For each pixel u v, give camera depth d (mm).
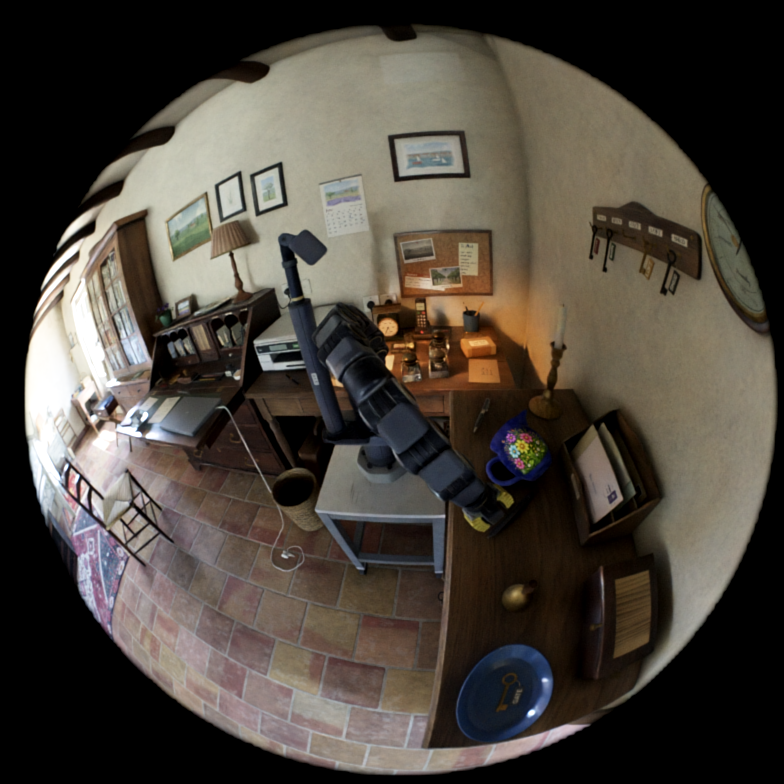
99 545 958
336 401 711
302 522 1279
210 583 1043
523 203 966
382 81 604
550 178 663
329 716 508
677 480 289
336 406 714
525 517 489
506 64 359
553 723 105
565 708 132
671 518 282
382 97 681
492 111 672
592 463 469
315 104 696
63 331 1642
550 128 475
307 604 1019
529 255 1120
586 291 654
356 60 473
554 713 132
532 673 229
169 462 1845
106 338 1412
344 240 1195
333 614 980
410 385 1015
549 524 464
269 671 682
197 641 706
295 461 1417
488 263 1171
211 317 1247
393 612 985
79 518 1074
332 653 813
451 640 321
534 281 1135
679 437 300
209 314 1223
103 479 1627
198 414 977
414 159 907
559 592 347
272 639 839
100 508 1304
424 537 1289
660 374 363
